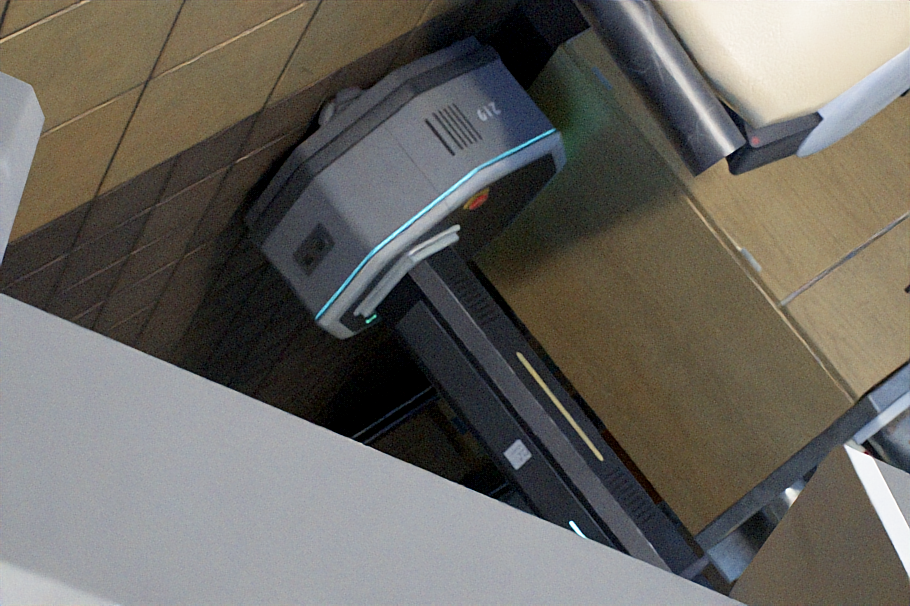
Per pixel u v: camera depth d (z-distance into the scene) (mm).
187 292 3873
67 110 2744
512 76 3537
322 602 110
